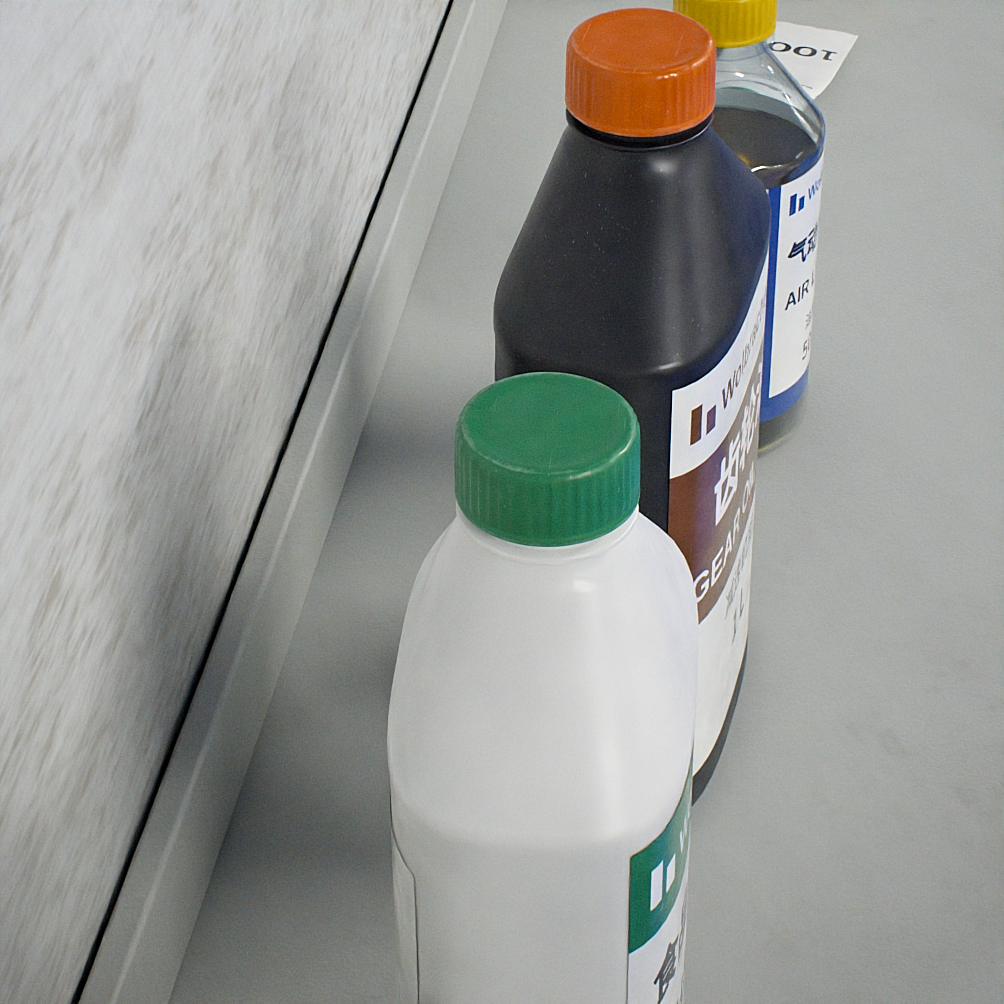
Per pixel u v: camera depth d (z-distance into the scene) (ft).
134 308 2.292
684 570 2.065
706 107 2.344
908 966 2.478
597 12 4.021
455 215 3.559
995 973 2.469
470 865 1.877
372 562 2.968
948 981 2.462
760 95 3.075
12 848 2.079
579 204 2.353
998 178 3.610
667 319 2.320
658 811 1.875
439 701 1.894
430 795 1.877
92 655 2.253
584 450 1.860
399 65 3.425
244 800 2.668
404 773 1.899
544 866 1.867
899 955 2.489
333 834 2.627
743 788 2.669
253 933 2.524
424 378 3.254
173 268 2.408
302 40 2.855
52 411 2.086
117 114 2.195
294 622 2.863
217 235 2.558
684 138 2.341
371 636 2.867
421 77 3.592
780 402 3.077
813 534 2.995
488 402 1.909
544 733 1.867
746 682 2.797
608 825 1.856
